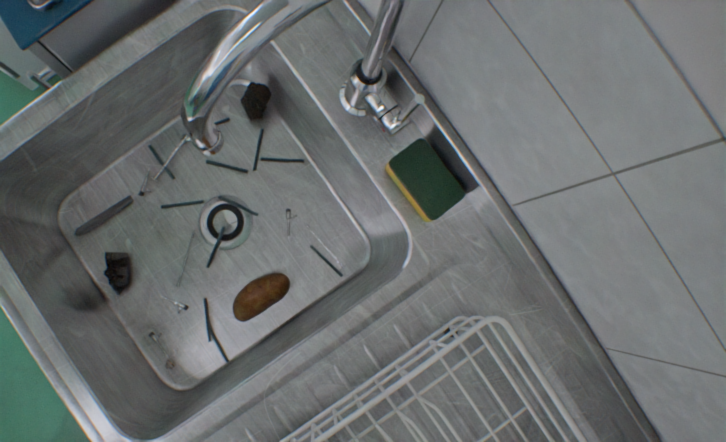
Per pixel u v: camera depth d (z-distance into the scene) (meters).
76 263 0.847
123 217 0.872
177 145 0.877
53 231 0.839
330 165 0.798
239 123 0.879
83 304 0.778
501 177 0.563
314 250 0.867
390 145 0.655
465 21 0.434
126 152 0.872
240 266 0.871
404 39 0.559
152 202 0.873
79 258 0.867
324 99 0.657
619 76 0.316
